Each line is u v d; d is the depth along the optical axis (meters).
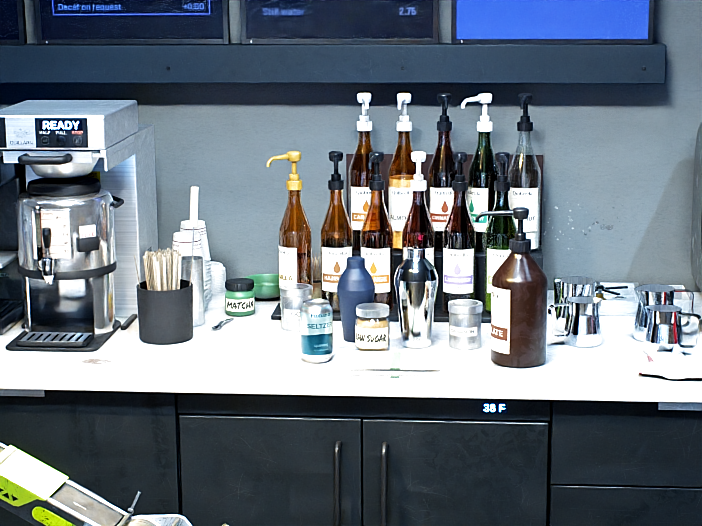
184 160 3.719
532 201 3.476
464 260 3.389
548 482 3.106
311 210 3.717
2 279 3.500
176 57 3.566
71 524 1.606
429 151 3.660
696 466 2.991
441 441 3.027
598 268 3.684
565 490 3.026
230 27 3.640
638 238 3.660
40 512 1.609
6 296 3.508
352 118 3.660
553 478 3.023
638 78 3.481
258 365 3.071
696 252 3.512
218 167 3.715
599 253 3.676
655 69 3.473
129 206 3.410
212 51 3.555
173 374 3.017
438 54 3.510
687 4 3.533
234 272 3.768
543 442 3.009
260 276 3.689
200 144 3.707
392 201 3.507
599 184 3.641
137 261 3.436
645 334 3.138
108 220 3.258
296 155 3.394
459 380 2.966
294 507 3.085
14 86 3.718
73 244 3.202
